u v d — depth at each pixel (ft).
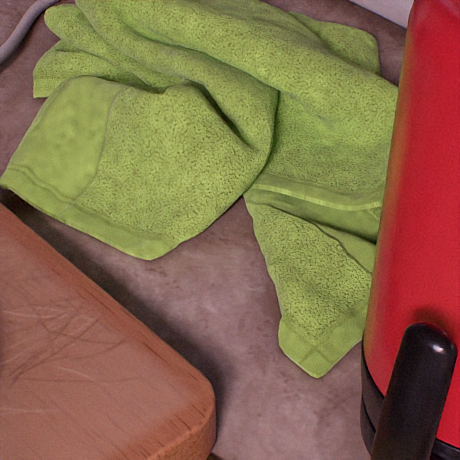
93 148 1.693
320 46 1.780
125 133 1.646
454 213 1.039
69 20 1.923
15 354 1.339
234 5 1.887
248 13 1.845
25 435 1.242
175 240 1.575
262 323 1.476
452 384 1.116
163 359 1.330
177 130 1.605
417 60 1.040
